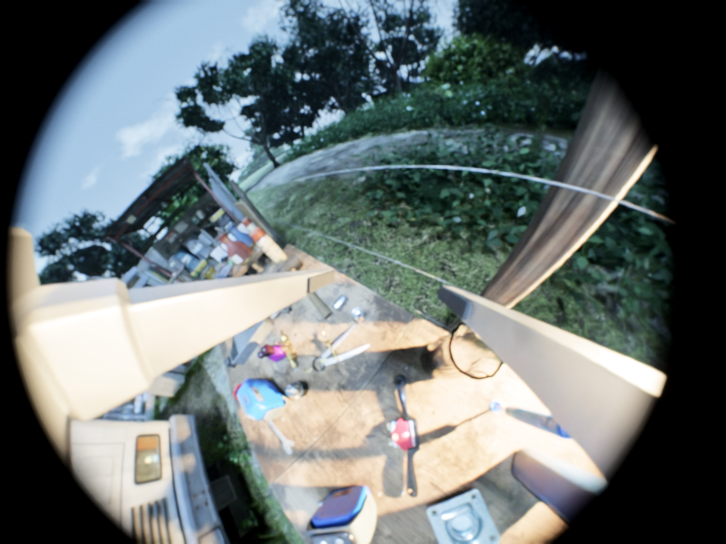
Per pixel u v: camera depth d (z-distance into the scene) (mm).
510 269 198
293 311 497
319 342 397
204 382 1372
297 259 579
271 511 446
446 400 215
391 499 131
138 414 1064
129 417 901
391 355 314
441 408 210
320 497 157
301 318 468
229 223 4056
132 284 982
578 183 60
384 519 109
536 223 129
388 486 149
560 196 83
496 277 248
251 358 436
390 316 372
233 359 410
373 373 303
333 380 322
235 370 425
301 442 244
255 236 553
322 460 210
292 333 445
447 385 231
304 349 399
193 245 1190
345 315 421
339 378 321
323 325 426
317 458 214
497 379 193
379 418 240
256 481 607
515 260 183
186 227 4068
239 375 408
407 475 146
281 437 256
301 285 59
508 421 141
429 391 239
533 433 107
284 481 188
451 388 225
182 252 3578
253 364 419
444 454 156
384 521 106
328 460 208
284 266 572
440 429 187
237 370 423
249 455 756
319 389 317
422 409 223
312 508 142
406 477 144
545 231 117
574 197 69
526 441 106
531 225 140
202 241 1296
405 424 207
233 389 380
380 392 273
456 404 203
